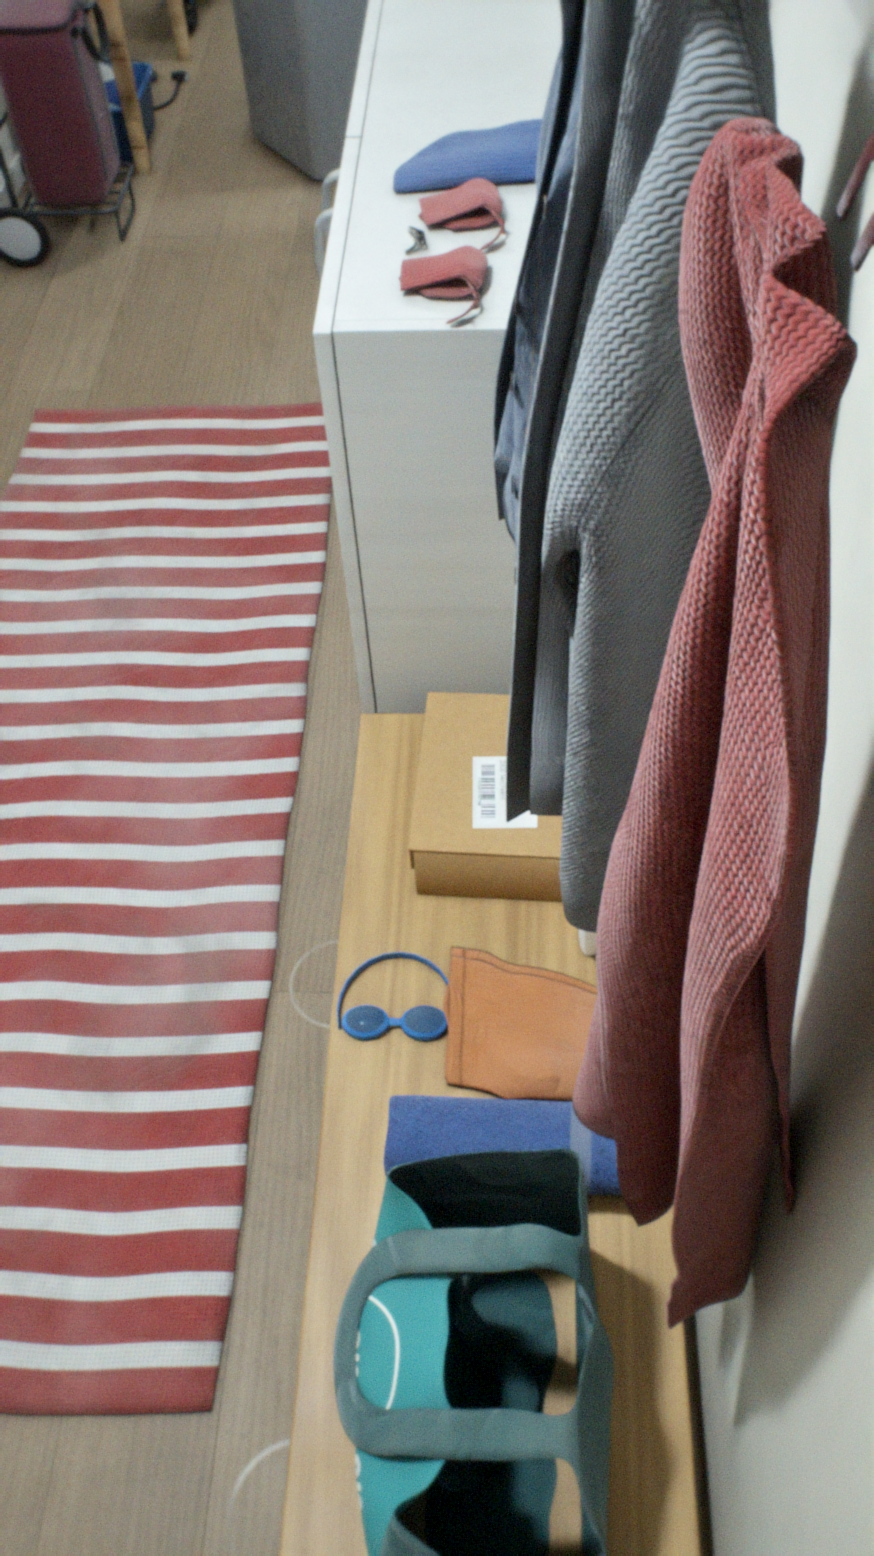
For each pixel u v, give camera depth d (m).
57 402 2.890
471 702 1.563
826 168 0.746
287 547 2.553
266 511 2.624
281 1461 1.564
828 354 0.339
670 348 0.704
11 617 2.465
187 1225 1.737
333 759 2.230
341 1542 1.105
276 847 2.111
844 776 0.702
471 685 1.693
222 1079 1.865
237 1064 1.878
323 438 2.759
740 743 0.473
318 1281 1.240
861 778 0.668
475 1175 1.139
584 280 0.753
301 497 2.644
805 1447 0.786
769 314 0.351
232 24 4.075
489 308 1.311
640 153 0.684
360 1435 1.034
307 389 2.882
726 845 0.497
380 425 1.383
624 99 0.660
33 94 2.975
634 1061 0.771
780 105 0.875
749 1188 0.829
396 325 1.299
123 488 2.690
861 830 0.668
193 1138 1.812
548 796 1.116
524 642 0.980
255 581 2.500
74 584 2.518
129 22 4.116
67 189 3.150
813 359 0.342
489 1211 1.187
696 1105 0.622
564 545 0.787
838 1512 0.706
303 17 3.113
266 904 2.045
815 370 0.341
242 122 3.668
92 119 3.056
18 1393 1.615
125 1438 1.586
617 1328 1.203
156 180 3.485
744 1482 0.989
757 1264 0.943
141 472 2.720
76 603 2.485
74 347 3.018
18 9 2.917
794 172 0.392
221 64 3.903
